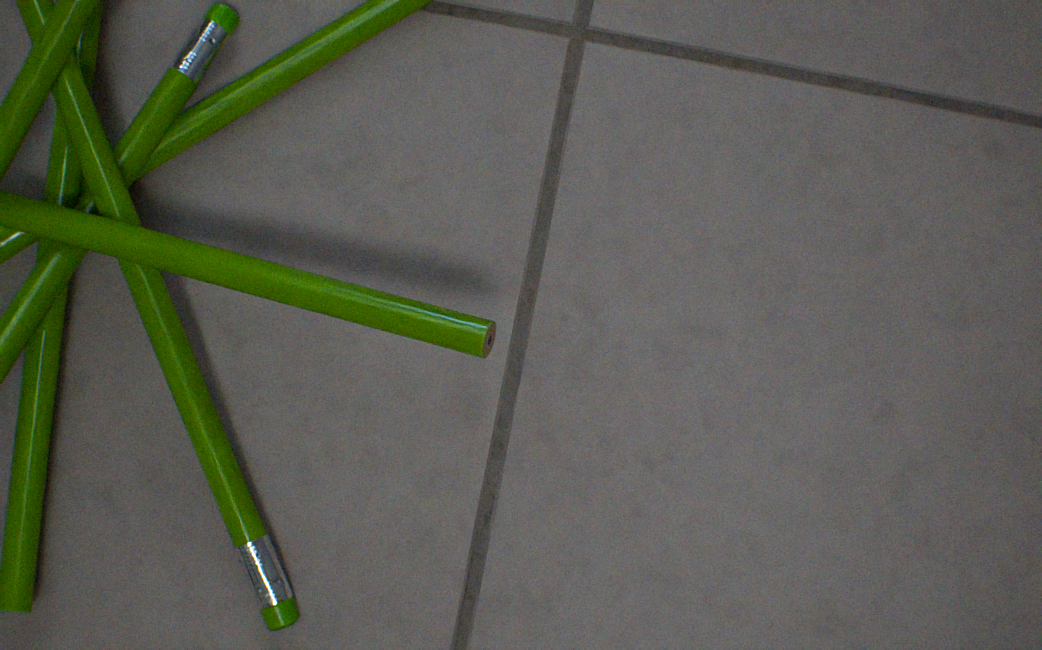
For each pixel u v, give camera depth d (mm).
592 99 403
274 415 392
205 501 389
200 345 394
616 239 398
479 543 389
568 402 393
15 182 399
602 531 389
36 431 378
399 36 405
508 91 403
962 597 387
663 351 395
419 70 404
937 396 394
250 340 394
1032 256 399
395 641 385
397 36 405
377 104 403
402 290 396
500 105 403
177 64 392
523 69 404
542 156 401
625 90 404
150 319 376
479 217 399
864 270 398
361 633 385
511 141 402
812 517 389
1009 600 387
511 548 388
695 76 404
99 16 392
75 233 369
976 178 401
